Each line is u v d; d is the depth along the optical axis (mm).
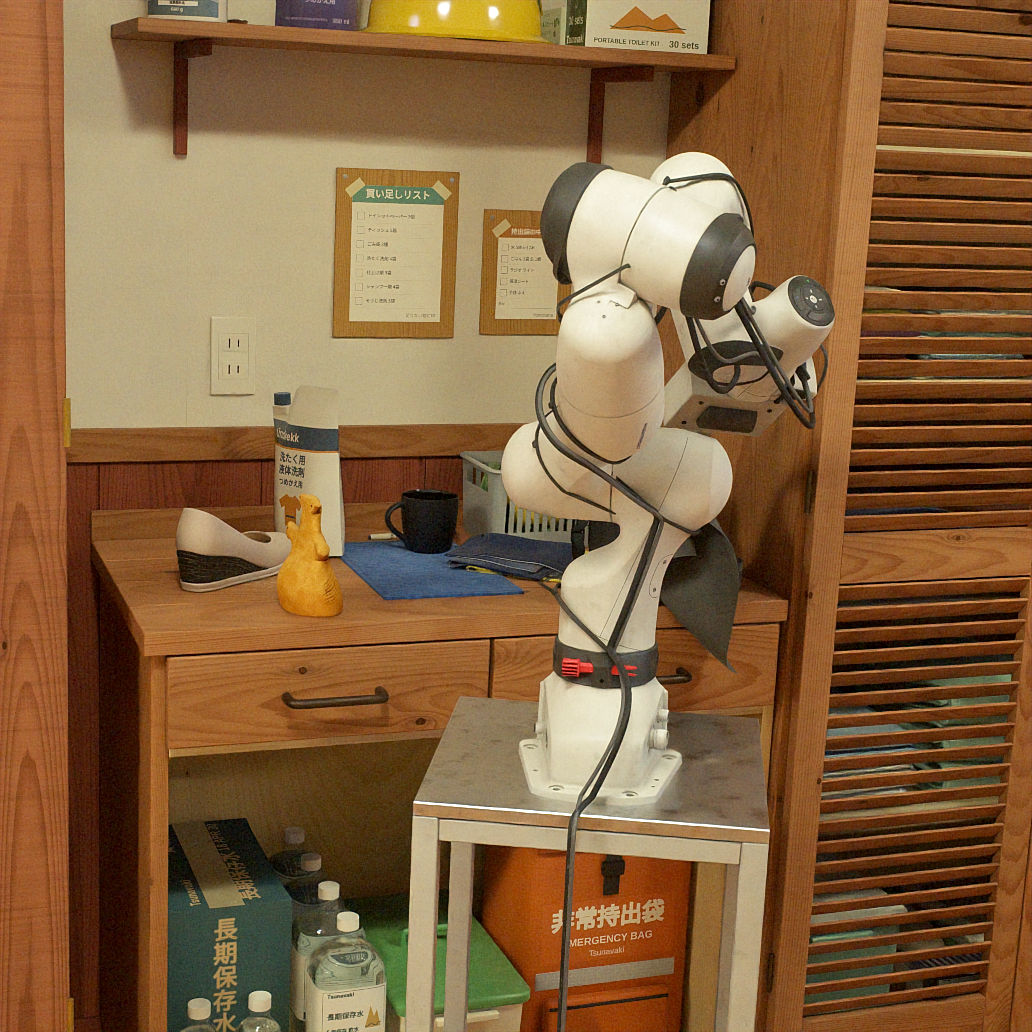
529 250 2894
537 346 2941
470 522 2876
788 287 2113
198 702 2306
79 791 2826
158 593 2453
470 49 2536
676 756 2069
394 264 2822
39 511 2236
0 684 2265
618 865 2766
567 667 1990
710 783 2015
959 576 2641
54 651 2280
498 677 2444
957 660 2924
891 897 2721
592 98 2869
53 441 2224
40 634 2269
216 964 2557
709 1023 2823
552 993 2785
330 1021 2535
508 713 2225
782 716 2615
